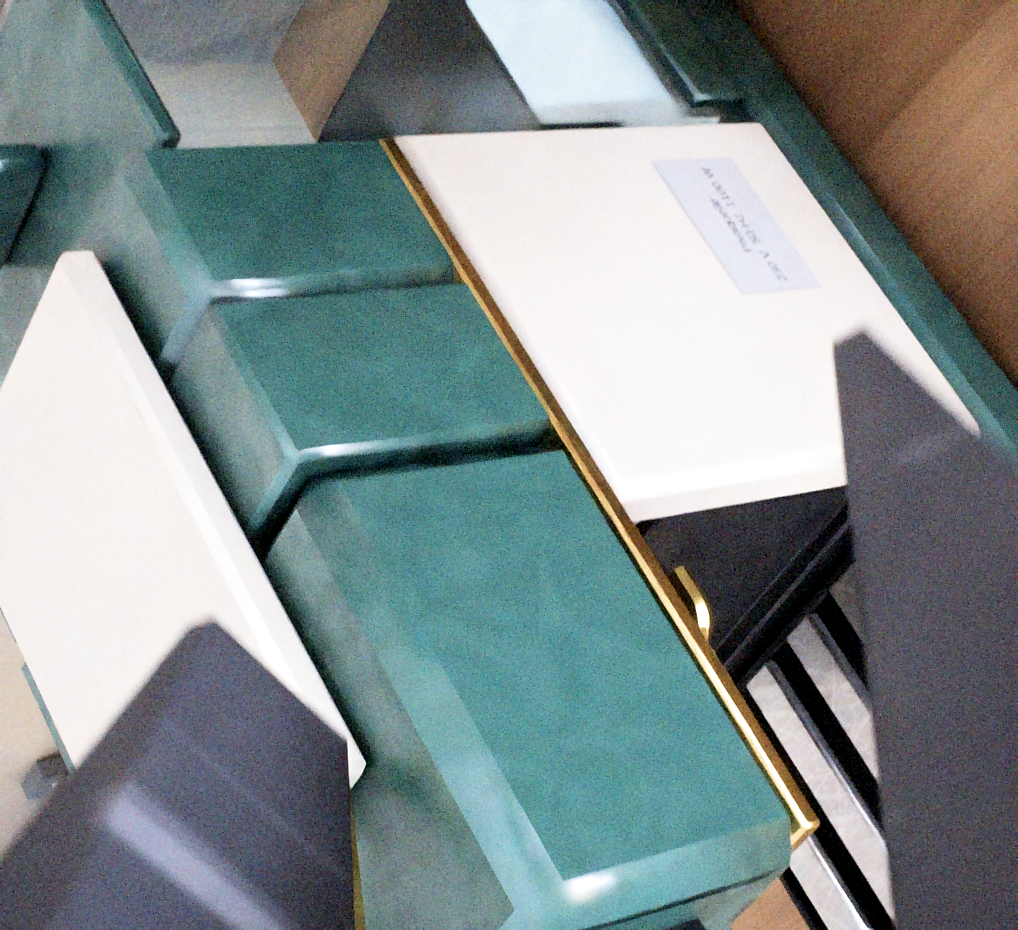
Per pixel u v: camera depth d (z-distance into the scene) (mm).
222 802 103
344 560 523
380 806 518
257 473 541
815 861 685
